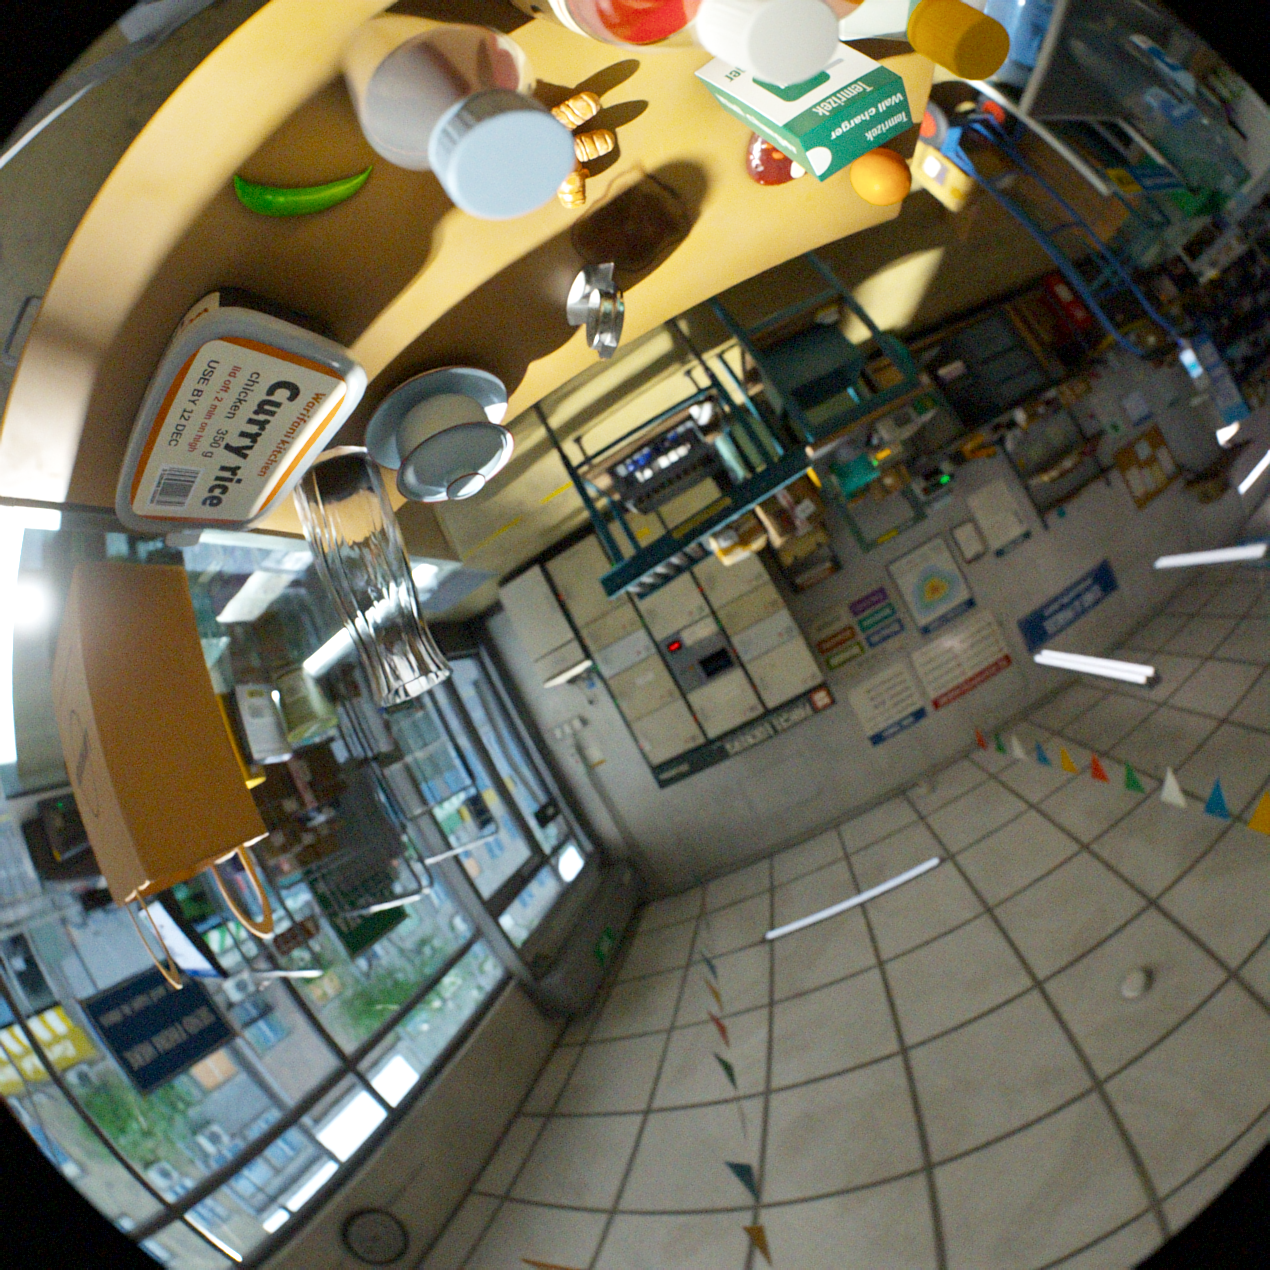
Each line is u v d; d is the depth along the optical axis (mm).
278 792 1277
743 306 1801
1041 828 2003
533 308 304
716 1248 654
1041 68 311
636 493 1826
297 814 1384
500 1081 1808
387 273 209
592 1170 1202
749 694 3250
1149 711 2036
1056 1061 777
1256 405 1804
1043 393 2455
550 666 3572
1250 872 665
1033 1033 962
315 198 131
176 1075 594
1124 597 2964
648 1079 1764
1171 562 2206
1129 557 2935
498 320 298
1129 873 1265
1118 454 2899
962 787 2963
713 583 3282
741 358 1748
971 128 863
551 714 4127
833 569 3467
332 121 102
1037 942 1358
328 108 94
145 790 201
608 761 4025
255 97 65
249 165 96
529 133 64
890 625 3479
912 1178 674
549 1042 2293
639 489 1822
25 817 319
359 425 317
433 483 335
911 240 1650
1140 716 2079
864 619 3525
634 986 2715
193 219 98
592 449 2475
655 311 373
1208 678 1724
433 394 329
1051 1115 588
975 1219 379
